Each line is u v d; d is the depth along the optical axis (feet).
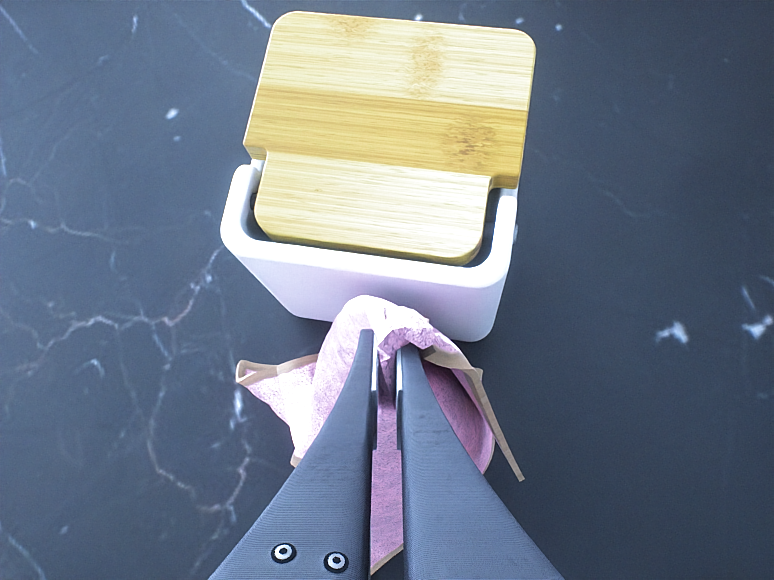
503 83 0.829
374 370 0.507
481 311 0.869
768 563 0.961
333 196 0.805
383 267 0.770
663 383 1.046
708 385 1.039
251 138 0.838
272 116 0.845
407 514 0.376
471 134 0.812
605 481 1.013
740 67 1.189
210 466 1.072
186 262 1.177
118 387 1.123
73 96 1.299
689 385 1.042
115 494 1.073
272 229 0.800
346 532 0.354
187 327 1.142
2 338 1.167
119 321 1.157
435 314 0.916
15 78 1.323
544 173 1.165
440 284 0.769
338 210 0.799
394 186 0.802
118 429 1.103
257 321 1.134
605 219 1.131
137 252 1.191
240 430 1.084
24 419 1.122
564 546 0.992
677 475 1.006
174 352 1.132
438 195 0.793
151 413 1.105
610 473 1.015
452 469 0.399
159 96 1.281
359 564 0.340
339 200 0.803
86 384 1.130
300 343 1.117
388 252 0.792
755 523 0.978
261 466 1.065
